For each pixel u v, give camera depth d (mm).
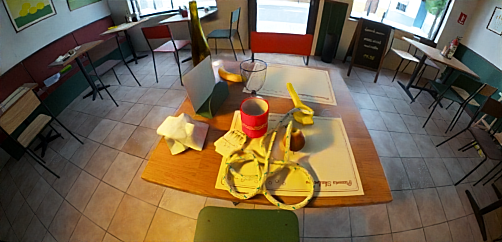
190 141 428
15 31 802
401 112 1643
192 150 442
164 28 1528
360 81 2135
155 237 772
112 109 1668
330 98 620
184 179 376
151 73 2296
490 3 853
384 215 846
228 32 2239
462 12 1356
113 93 1927
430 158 1130
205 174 390
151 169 389
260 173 373
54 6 1292
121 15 2551
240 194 345
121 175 1065
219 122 524
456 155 1096
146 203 932
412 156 1177
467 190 768
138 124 1494
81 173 1007
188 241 785
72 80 1768
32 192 717
